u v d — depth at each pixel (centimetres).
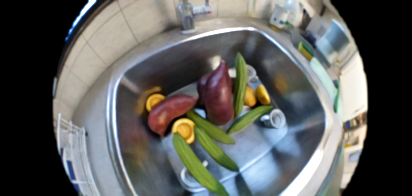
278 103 30.1
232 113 21.7
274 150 23.4
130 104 19.3
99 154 9.1
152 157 18.5
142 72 19.8
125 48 19.0
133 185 8.6
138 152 14.9
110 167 8.7
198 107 31.1
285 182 9.7
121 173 8.6
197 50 23.3
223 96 18.7
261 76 33.1
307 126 18.4
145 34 19.8
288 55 18.7
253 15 27.9
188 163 17.1
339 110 11.8
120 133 12.4
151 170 15.4
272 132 27.8
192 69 28.6
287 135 25.6
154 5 13.1
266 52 25.6
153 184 13.1
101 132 11.0
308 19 28.1
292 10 14.7
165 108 23.2
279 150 21.4
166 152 25.7
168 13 17.7
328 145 9.2
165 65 22.3
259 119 29.5
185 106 22.7
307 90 17.1
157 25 19.5
